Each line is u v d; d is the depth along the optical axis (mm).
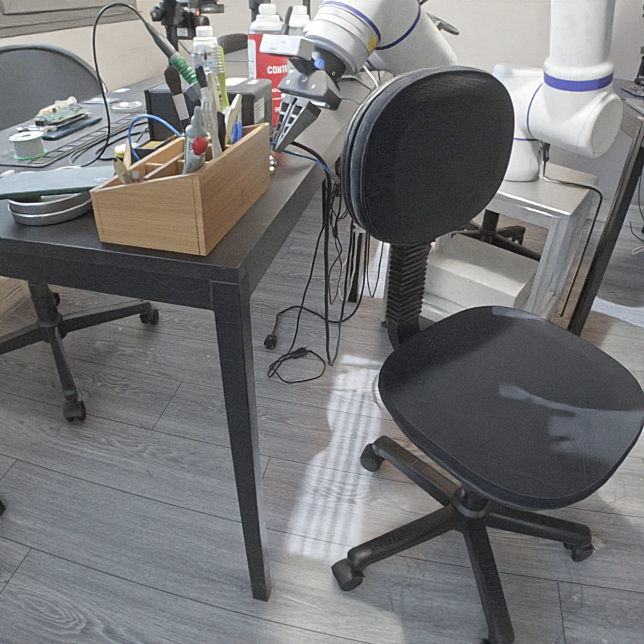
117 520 1015
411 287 866
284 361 1479
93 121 901
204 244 472
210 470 1143
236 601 888
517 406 698
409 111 604
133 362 1446
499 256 1549
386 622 863
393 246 821
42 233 515
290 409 1318
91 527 995
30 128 814
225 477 1129
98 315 1455
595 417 681
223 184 489
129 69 2127
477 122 701
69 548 950
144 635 821
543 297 1234
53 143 798
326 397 1360
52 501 1039
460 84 647
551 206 1130
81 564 924
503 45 2171
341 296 1780
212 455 1180
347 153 617
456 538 1013
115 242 496
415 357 788
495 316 890
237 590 906
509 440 645
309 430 1260
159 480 1110
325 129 891
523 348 811
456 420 675
